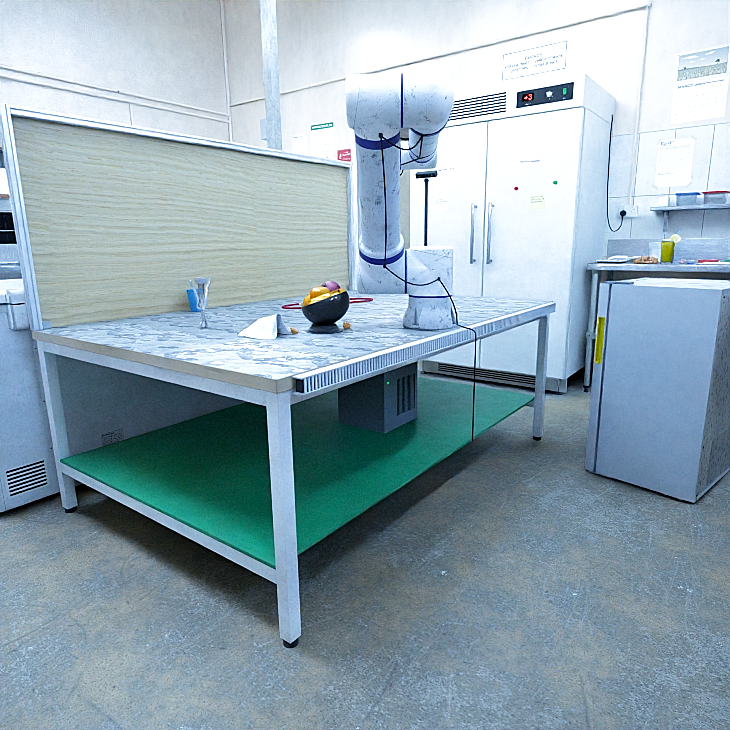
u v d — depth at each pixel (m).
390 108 1.407
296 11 5.164
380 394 2.283
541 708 1.222
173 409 2.632
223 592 1.642
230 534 1.529
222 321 2.139
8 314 1.994
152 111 5.249
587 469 2.439
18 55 4.303
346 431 2.345
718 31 3.302
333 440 2.241
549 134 3.292
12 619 1.536
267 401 1.274
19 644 1.439
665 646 1.403
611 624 1.485
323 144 5.267
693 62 3.403
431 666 1.347
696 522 2.010
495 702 1.240
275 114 2.976
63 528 2.025
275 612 1.551
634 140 3.656
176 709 1.232
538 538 1.916
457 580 1.686
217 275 2.619
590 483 2.340
